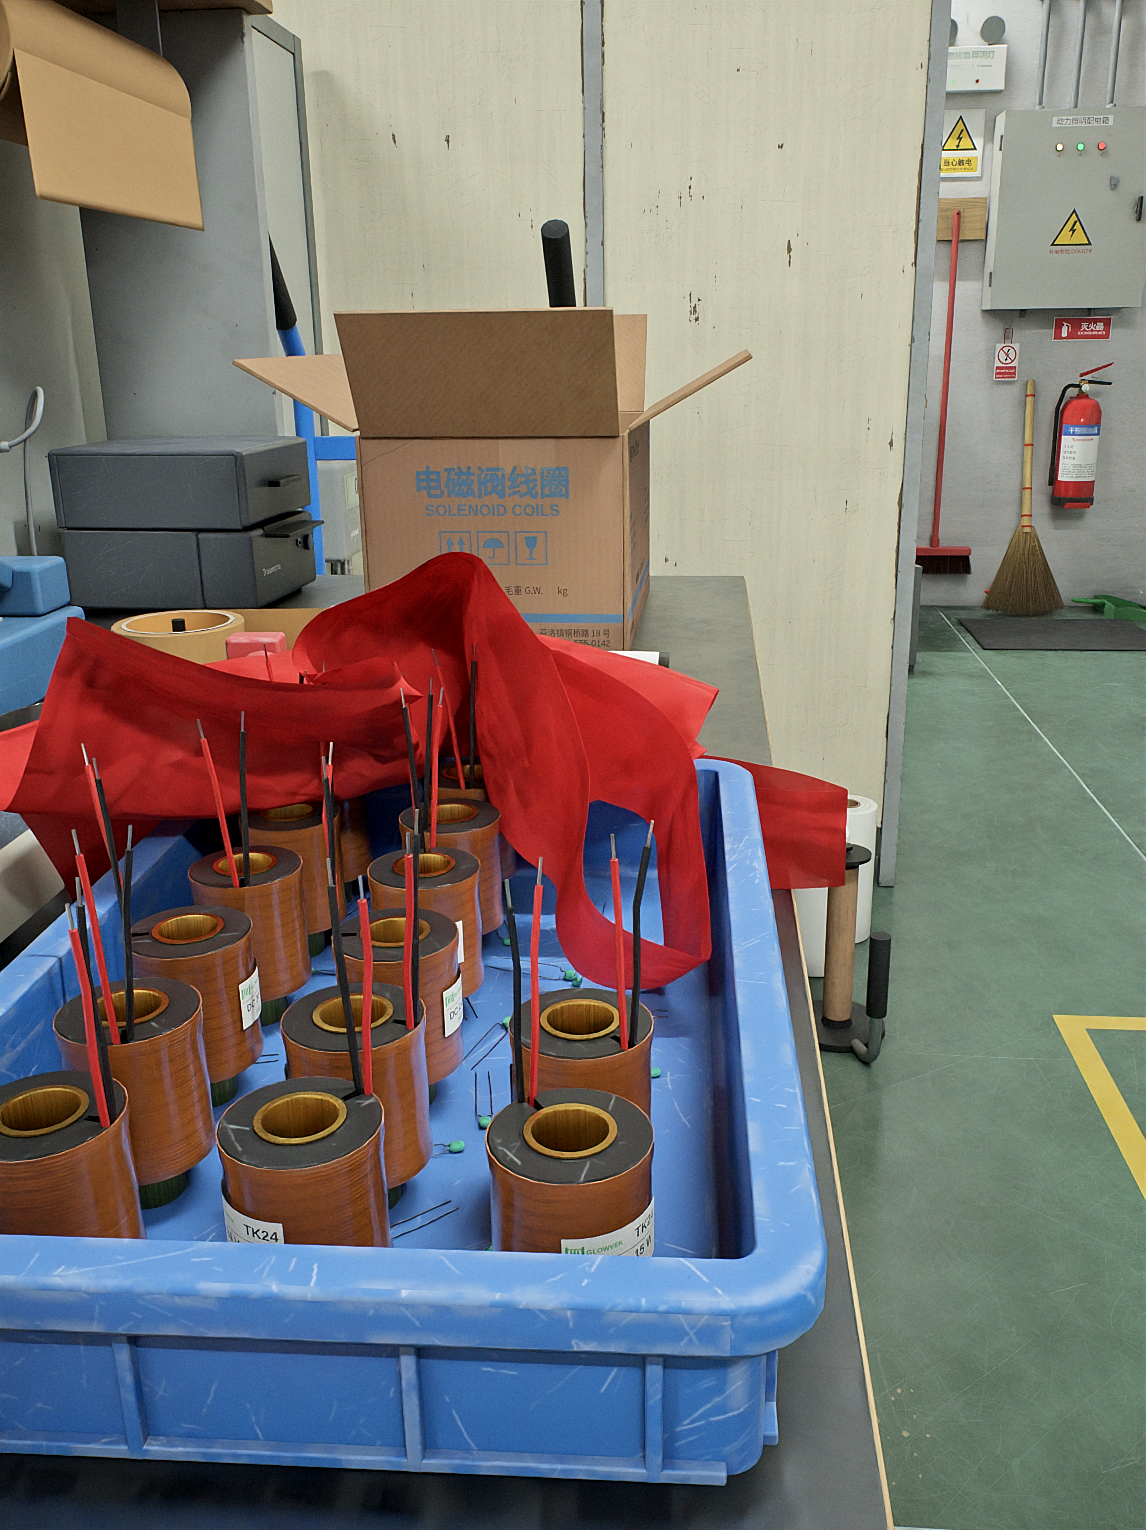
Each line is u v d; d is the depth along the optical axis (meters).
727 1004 0.459
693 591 1.367
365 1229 0.320
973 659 4.344
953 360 4.911
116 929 0.472
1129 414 4.918
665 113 2.192
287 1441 0.306
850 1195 1.661
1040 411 4.941
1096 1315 1.454
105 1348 0.301
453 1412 0.300
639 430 1.172
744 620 1.227
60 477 1.248
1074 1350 1.405
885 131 2.172
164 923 0.431
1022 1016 2.087
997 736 3.521
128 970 0.355
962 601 5.187
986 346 4.886
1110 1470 1.257
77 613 1.003
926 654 4.419
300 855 0.519
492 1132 0.317
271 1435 0.305
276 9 2.192
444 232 2.279
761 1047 0.369
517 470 1.054
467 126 2.223
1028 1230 1.592
